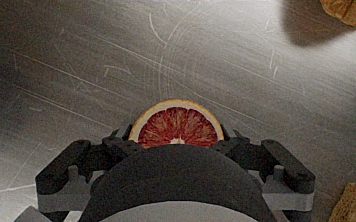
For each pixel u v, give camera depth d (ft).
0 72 0.784
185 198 0.236
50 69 0.796
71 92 0.796
